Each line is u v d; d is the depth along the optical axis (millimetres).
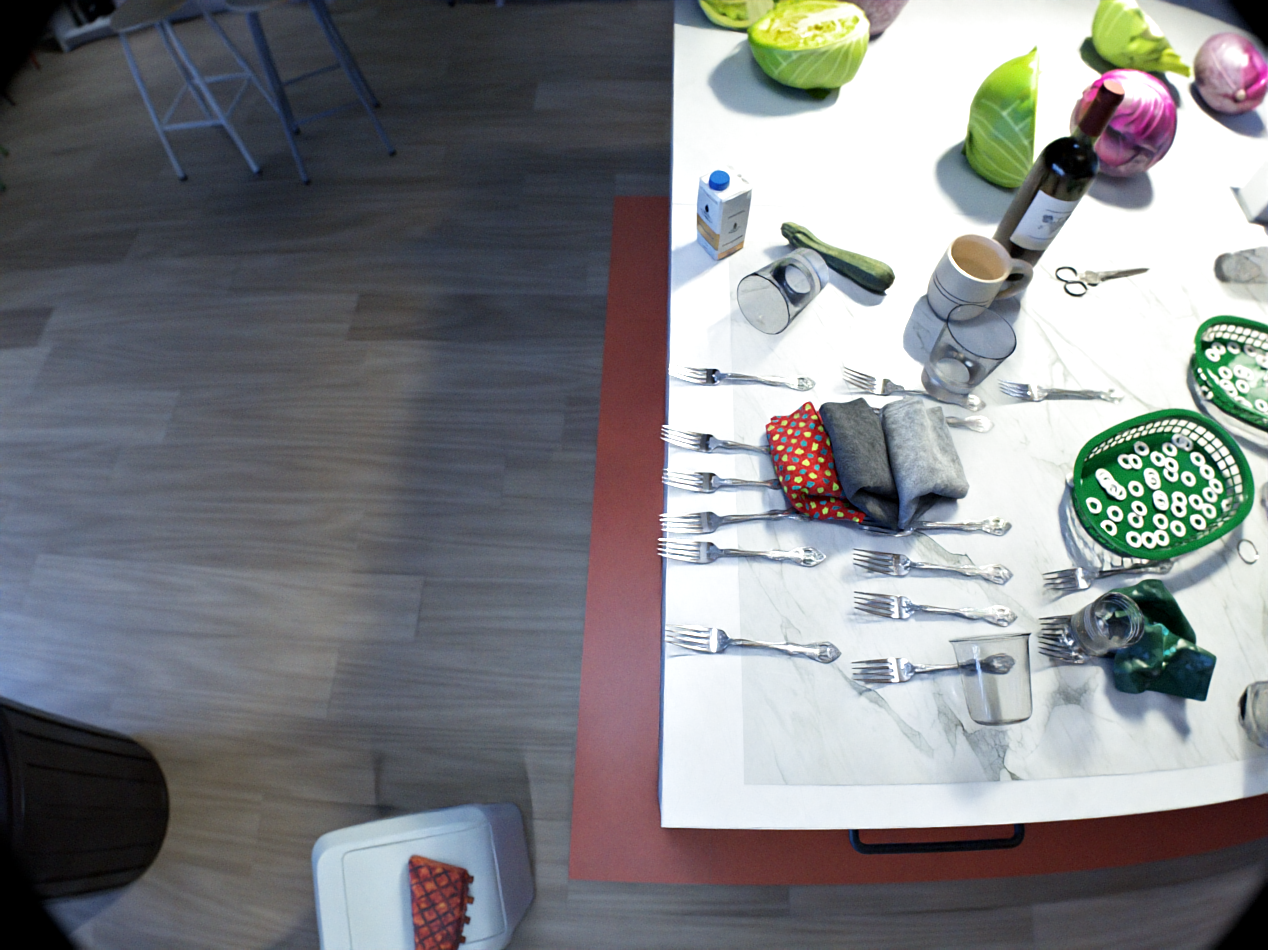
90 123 2553
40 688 1516
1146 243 935
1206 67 1027
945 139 1031
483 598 1624
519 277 2068
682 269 912
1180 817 1359
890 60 1128
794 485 724
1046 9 1229
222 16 2874
